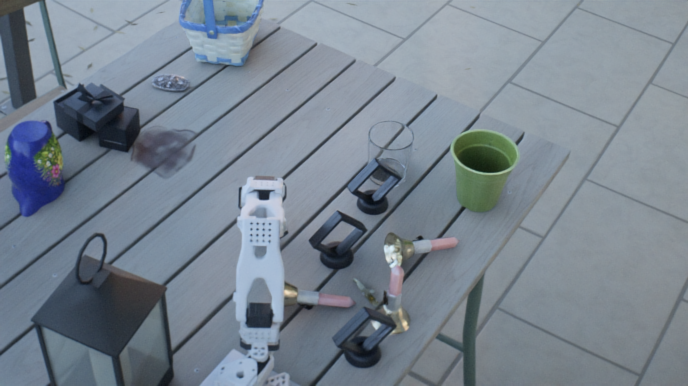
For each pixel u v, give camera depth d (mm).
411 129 1827
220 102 1837
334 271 1510
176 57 1951
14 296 1372
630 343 2336
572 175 2877
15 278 1403
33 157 1498
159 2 3460
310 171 1698
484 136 1671
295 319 1410
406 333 1409
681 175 2918
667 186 2869
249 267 1240
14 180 1515
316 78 1935
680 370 2269
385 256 1535
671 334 2369
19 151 1493
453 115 1877
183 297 1420
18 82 2766
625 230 2690
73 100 1663
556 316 2396
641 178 2891
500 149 1668
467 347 1968
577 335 2347
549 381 2217
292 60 1980
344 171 1707
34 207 1529
